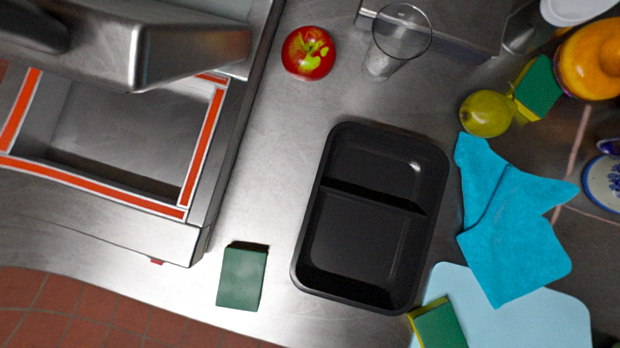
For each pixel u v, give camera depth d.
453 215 0.458
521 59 0.479
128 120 0.435
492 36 0.416
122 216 0.381
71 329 1.310
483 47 0.415
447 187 0.461
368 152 0.463
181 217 0.378
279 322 0.443
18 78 0.393
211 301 0.444
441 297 0.443
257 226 0.453
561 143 0.469
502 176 0.448
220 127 0.391
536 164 0.466
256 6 0.404
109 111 0.435
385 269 0.450
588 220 0.460
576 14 0.395
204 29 0.239
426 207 0.429
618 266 0.456
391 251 0.452
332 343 0.442
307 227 0.412
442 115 0.470
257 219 0.454
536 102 0.449
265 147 0.462
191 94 0.439
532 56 0.480
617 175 0.435
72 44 0.170
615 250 0.458
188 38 0.215
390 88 0.472
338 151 0.461
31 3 0.156
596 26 0.429
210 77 0.392
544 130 0.470
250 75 0.398
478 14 0.419
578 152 0.468
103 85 0.198
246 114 0.439
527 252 0.451
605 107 0.474
